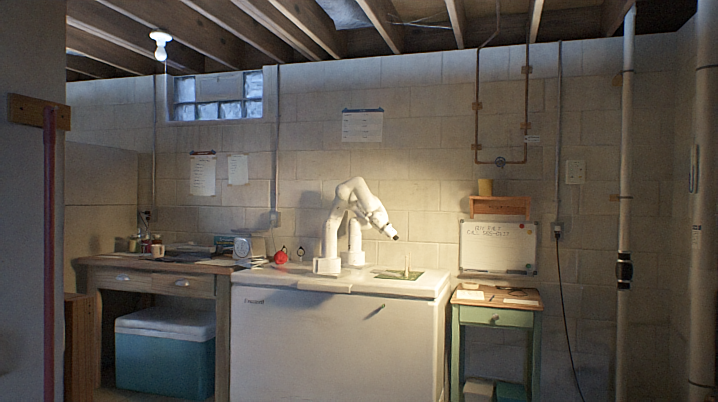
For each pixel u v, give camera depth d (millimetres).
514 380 2742
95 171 3169
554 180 2670
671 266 2476
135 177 3517
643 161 2529
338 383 2281
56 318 1240
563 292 2656
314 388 2320
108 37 2718
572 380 2645
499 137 2759
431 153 2884
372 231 3005
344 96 3059
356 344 2250
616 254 2572
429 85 2890
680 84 2403
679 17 2575
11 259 1123
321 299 2306
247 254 2969
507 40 2855
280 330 2377
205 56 3529
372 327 2225
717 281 1913
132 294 3511
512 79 2737
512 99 2735
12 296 1127
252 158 3274
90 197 3135
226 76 3395
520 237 2714
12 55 1116
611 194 2535
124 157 3411
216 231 3369
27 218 1159
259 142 3256
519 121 2724
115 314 3359
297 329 2347
